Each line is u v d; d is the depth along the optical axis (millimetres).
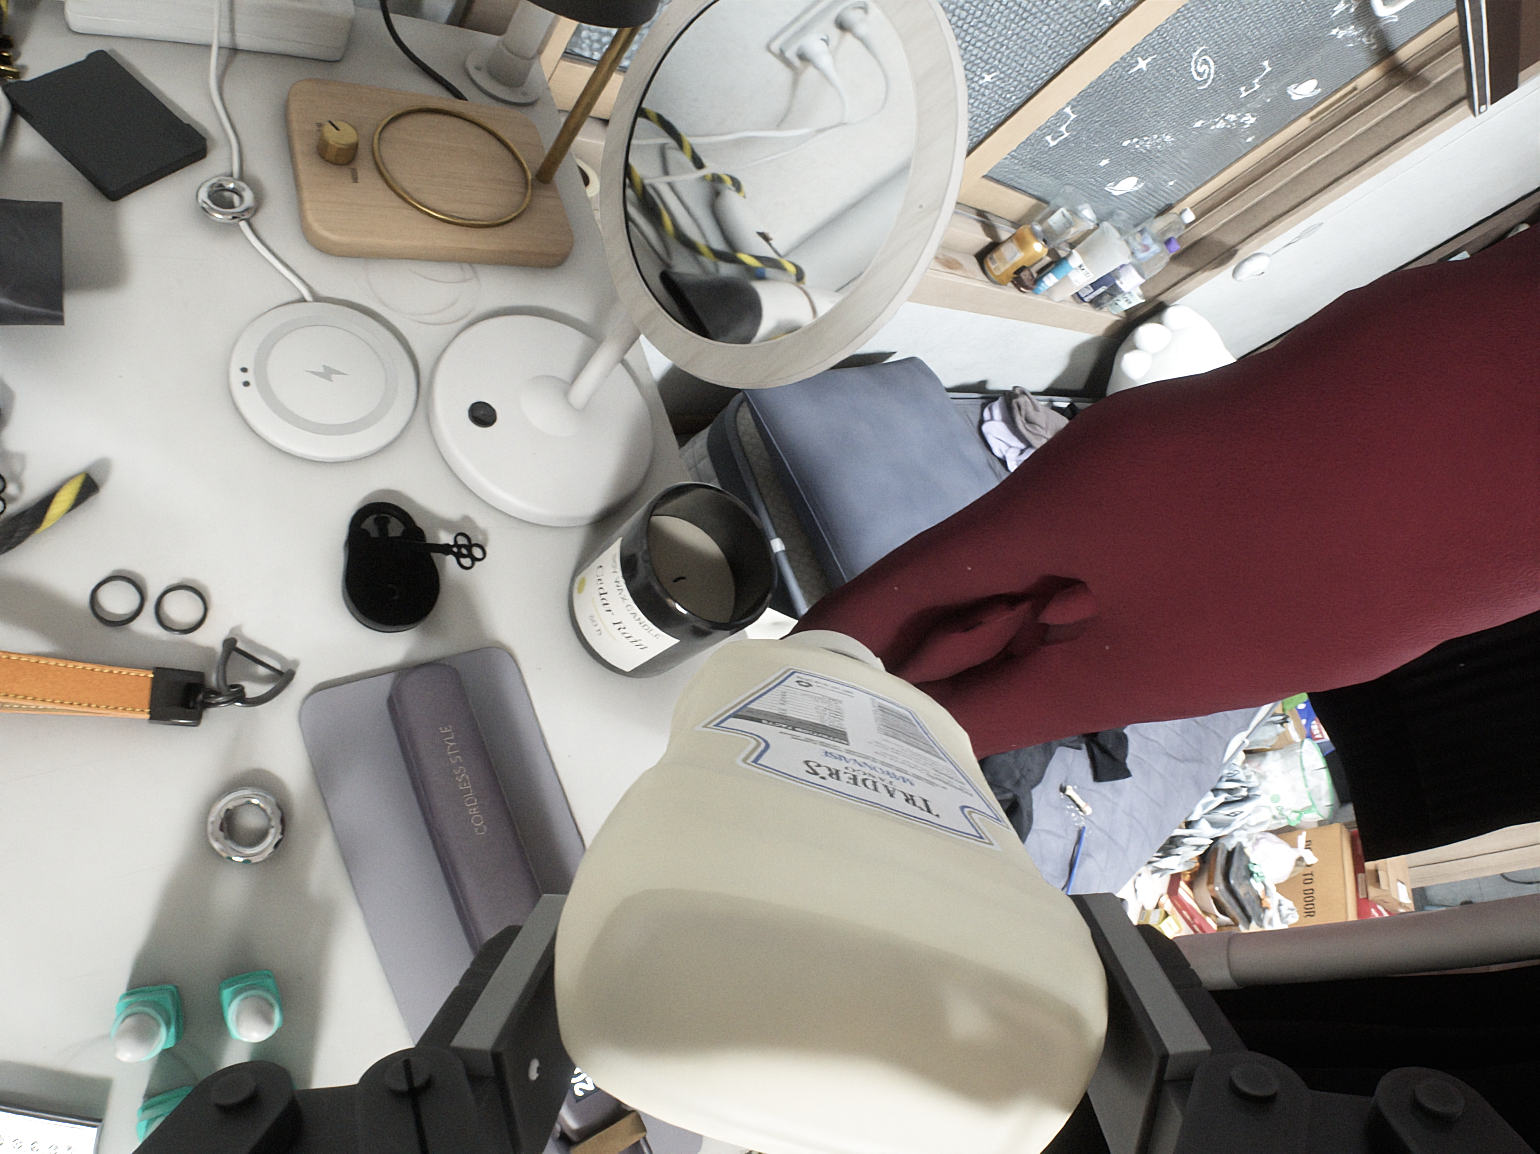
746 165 291
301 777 303
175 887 260
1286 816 2277
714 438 1283
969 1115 85
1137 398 197
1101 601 232
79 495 275
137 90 340
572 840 361
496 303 449
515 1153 83
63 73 316
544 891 344
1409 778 350
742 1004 83
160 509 302
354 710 323
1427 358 136
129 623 281
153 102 344
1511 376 125
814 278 281
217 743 287
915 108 243
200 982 253
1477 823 299
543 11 467
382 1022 286
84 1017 224
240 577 315
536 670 386
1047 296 1509
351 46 448
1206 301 1871
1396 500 146
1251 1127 62
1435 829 314
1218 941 415
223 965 260
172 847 264
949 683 327
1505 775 284
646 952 83
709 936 82
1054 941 87
